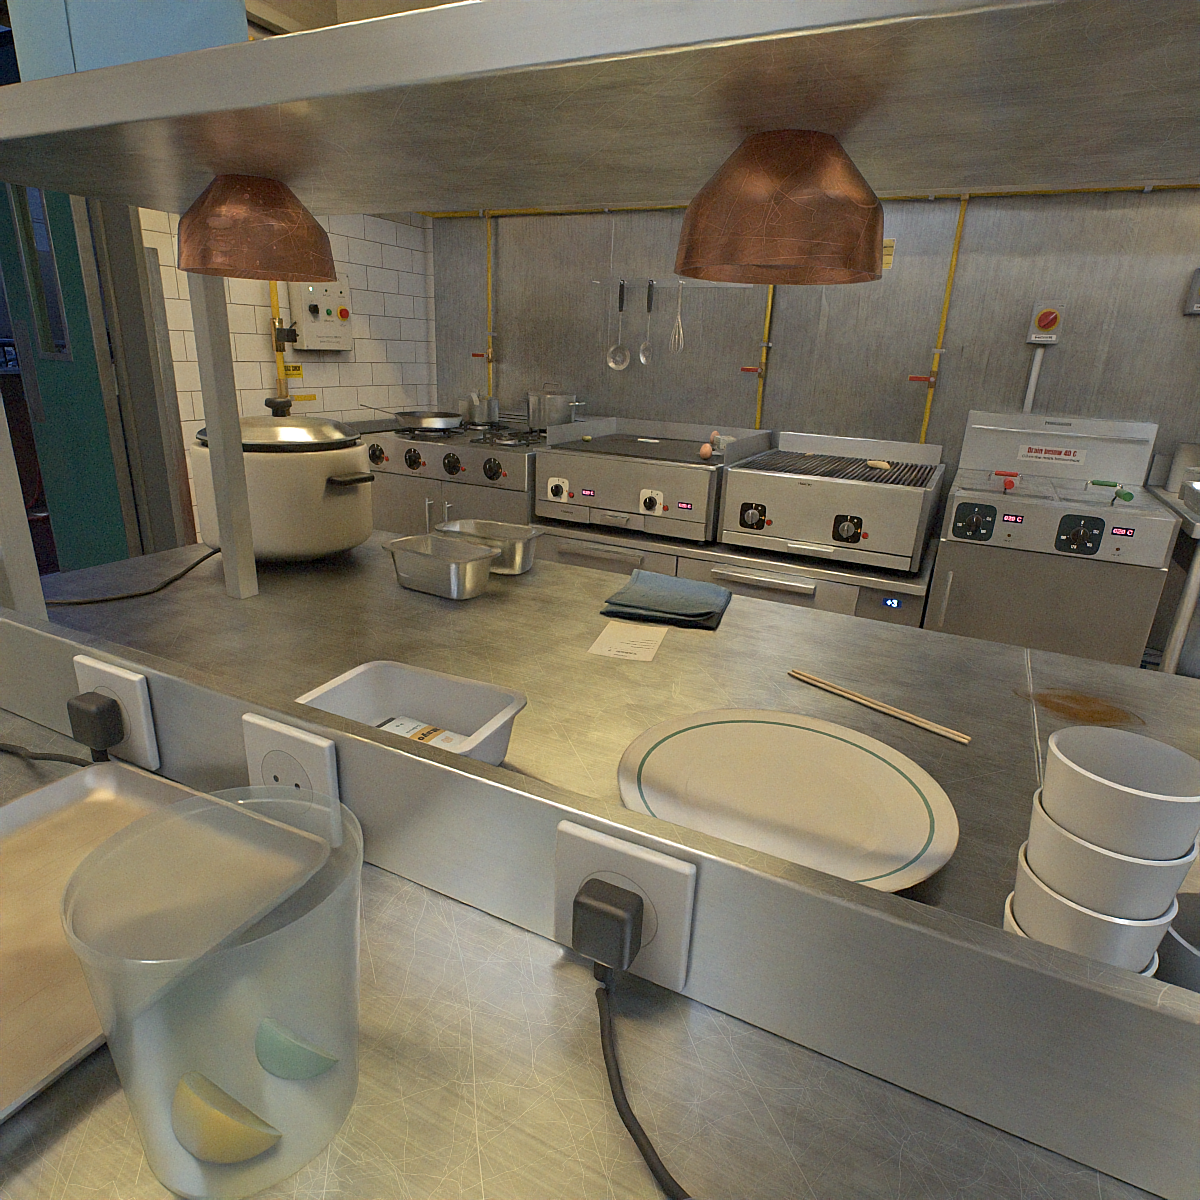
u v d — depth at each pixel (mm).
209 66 470
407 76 412
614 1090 359
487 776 462
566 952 461
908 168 540
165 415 2570
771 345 2952
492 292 3443
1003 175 548
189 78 479
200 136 540
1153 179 541
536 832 449
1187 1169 329
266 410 2922
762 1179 339
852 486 2278
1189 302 2317
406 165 601
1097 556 2025
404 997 425
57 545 2991
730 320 3002
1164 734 776
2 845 526
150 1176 329
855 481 2307
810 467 2573
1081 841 397
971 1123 369
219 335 944
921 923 357
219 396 959
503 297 3425
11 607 795
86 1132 346
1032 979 337
